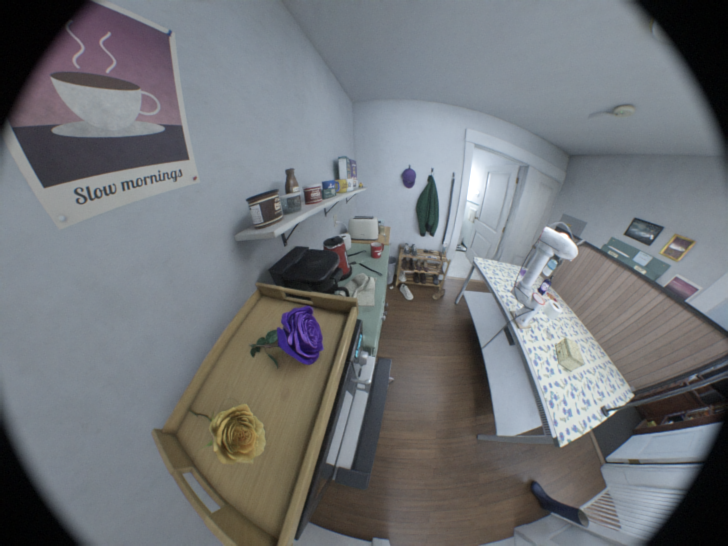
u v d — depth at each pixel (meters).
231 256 0.348
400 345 1.382
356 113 1.002
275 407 0.152
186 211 0.170
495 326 1.131
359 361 0.360
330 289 0.550
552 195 0.752
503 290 0.888
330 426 0.158
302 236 0.767
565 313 0.519
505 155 0.819
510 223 1.324
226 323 0.332
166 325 0.137
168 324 0.143
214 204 0.245
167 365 0.117
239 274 0.390
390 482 0.378
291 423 0.136
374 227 1.199
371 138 1.197
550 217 0.912
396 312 1.733
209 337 0.260
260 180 0.388
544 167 0.619
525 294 0.568
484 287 1.956
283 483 0.058
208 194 0.216
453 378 1.003
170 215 0.132
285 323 0.189
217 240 0.286
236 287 0.380
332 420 0.167
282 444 0.105
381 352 1.336
